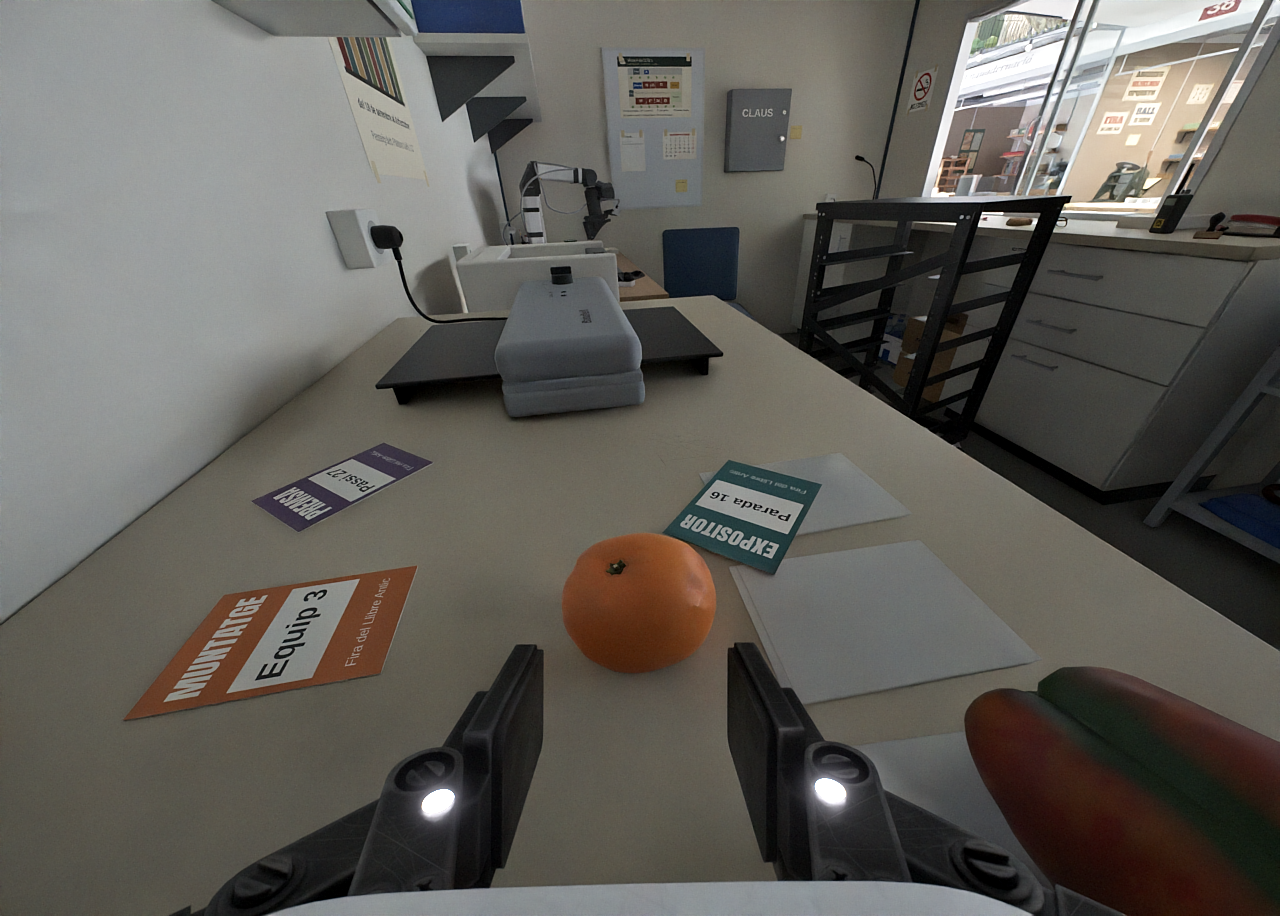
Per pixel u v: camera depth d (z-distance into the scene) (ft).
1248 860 0.300
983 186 29.419
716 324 2.320
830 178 9.877
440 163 4.328
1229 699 0.591
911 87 8.882
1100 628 0.690
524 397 1.332
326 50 2.289
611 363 1.320
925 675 0.634
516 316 1.551
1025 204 4.807
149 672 0.680
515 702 0.315
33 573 0.832
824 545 0.870
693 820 0.497
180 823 0.511
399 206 3.037
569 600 0.635
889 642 0.681
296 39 2.014
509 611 0.757
